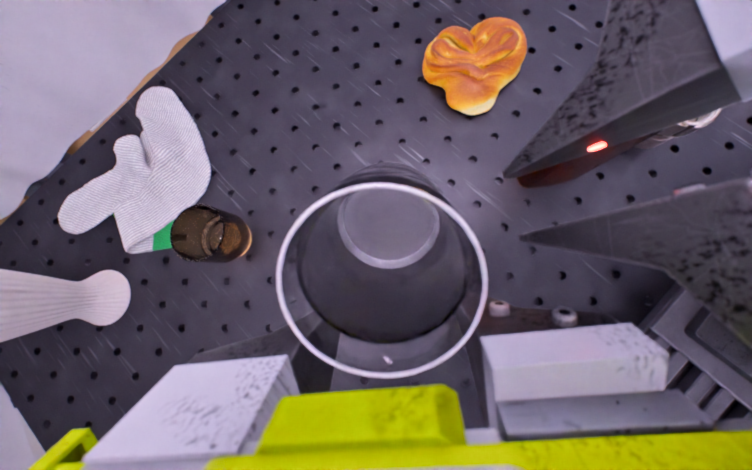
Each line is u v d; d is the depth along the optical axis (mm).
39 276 378
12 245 507
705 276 63
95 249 489
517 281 415
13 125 452
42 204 521
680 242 67
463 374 403
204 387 79
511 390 69
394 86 481
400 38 494
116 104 526
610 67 76
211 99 512
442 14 493
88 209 493
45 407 455
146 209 481
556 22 470
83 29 433
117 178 496
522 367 67
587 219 86
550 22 471
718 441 56
